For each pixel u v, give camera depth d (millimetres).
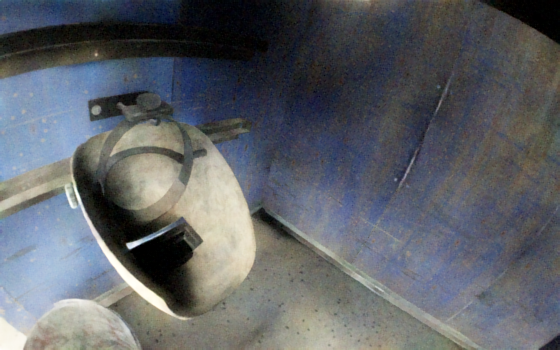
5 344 236
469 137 460
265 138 790
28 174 235
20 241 254
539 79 283
